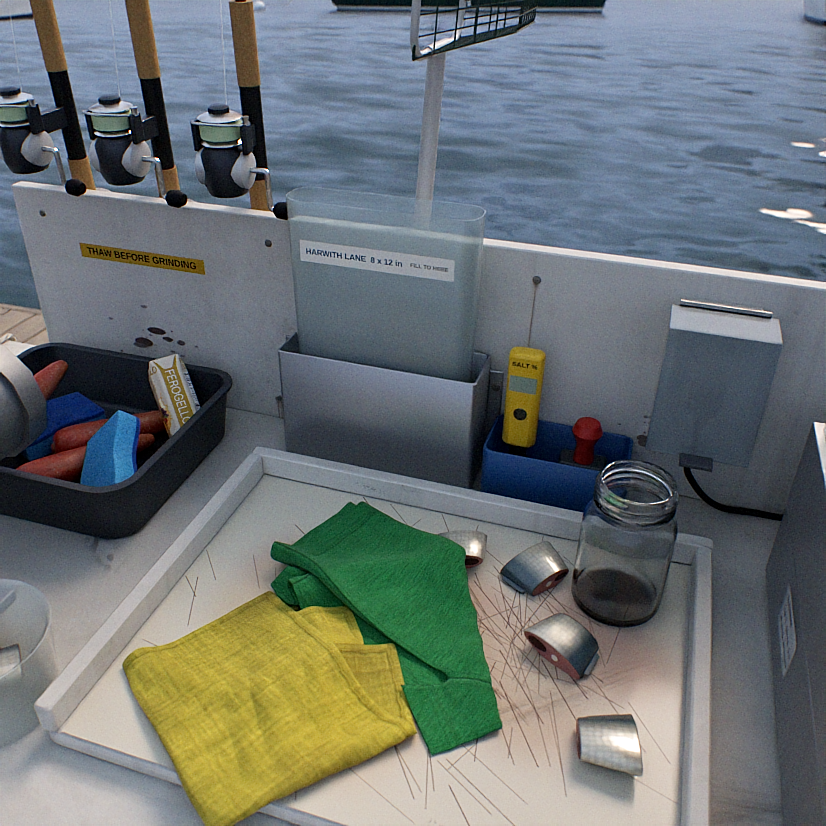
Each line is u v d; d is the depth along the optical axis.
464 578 0.717
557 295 0.814
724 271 0.763
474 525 0.811
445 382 0.818
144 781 0.585
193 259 0.927
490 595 0.728
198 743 0.581
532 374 0.804
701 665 0.631
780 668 0.642
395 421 0.862
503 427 0.851
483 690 0.622
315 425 0.898
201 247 0.915
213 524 0.782
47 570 0.769
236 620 0.691
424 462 0.878
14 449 0.751
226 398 0.946
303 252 0.803
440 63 0.781
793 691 0.591
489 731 0.601
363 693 0.629
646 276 0.776
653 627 0.699
